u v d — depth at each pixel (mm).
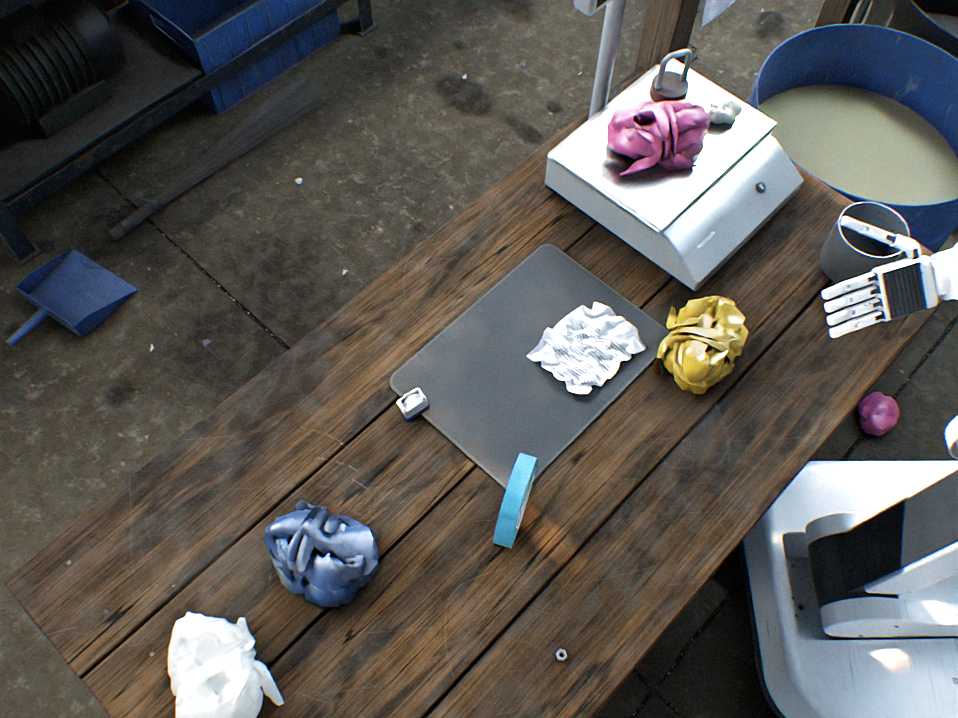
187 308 2379
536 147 2673
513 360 1387
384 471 1298
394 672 1162
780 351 1406
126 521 1257
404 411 1305
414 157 2647
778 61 2054
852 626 1538
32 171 2341
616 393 1362
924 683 1571
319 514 1198
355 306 1436
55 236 2487
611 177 1437
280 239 2494
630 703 1910
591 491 1287
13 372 2278
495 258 1487
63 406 2233
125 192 2566
